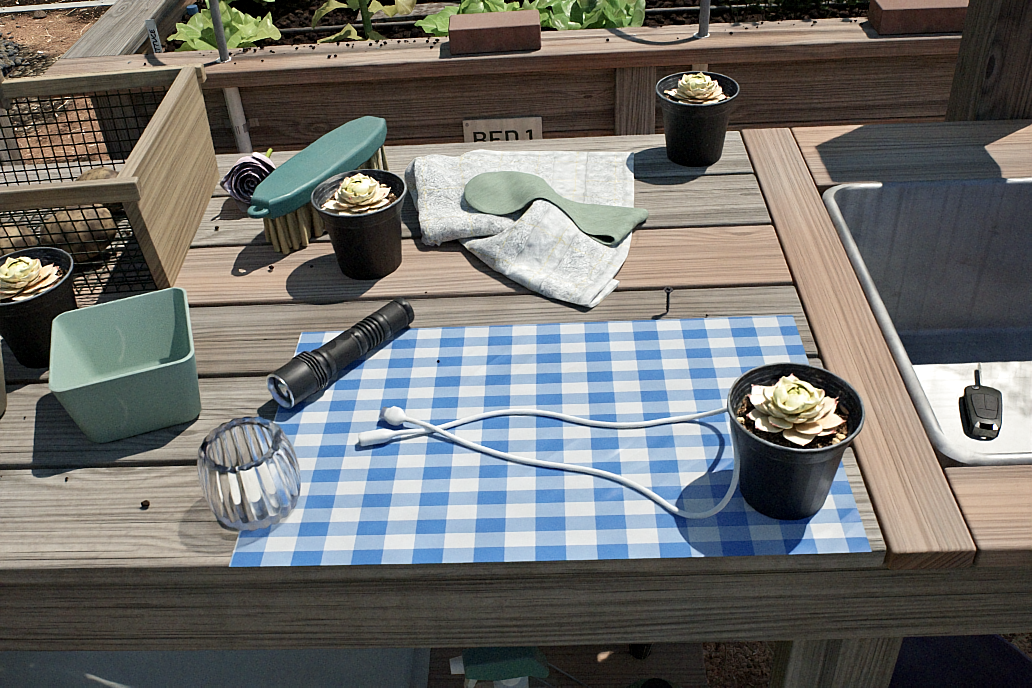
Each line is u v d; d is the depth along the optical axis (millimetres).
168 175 980
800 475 654
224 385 847
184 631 749
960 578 693
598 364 838
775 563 676
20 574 703
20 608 738
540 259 940
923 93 2220
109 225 998
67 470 775
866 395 788
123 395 765
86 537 717
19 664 1241
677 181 1079
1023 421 1030
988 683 1356
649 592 709
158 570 696
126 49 2312
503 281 947
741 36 2112
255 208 971
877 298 886
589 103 2255
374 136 1066
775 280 922
